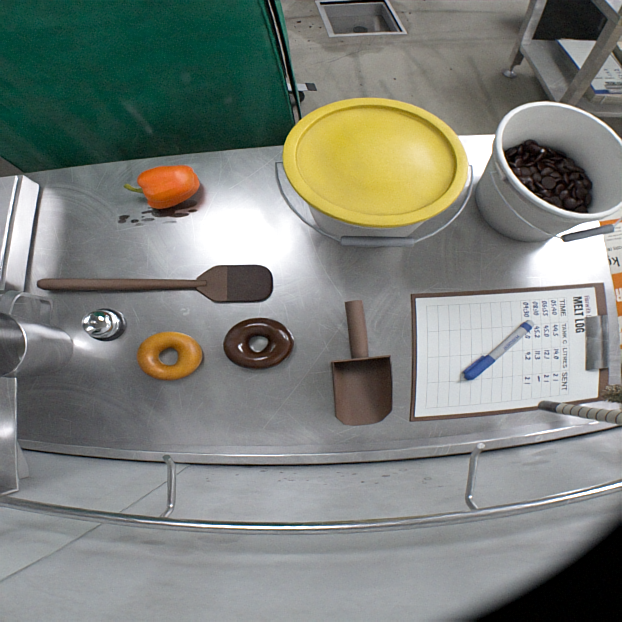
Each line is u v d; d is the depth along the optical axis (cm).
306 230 72.4
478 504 29.2
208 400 67.4
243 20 70.9
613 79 111.8
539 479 31.7
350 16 199.1
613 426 42.3
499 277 61.5
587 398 50.1
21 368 62.3
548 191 55.8
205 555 25.9
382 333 64.0
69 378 74.2
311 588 19.0
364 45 177.6
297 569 22.2
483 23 166.0
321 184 54.6
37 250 83.8
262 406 65.0
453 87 160.6
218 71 86.4
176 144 119.8
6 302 65.6
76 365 74.6
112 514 26.1
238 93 94.1
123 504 38.9
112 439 68.8
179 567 23.7
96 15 70.7
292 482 46.5
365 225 51.2
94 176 86.0
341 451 54.0
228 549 26.9
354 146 54.9
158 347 69.8
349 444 58.5
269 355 64.6
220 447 62.3
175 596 19.1
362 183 53.2
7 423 44.5
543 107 49.7
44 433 71.9
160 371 68.0
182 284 73.0
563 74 124.3
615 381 49.6
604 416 31.0
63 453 64.8
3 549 25.0
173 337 69.3
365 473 47.4
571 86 108.9
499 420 54.1
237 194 77.4
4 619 14.7
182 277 75.1
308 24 188.8
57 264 81.8
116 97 96.6
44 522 32.4
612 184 47.6
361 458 52.5
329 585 19.1
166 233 78.4
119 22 73.3
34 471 51.7
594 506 20.7
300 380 64.9
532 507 18.7
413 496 35.4
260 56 81.4
